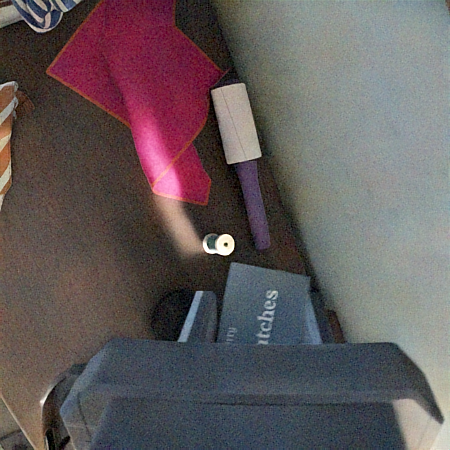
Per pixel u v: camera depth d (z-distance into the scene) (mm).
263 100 588
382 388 98
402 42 356
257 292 168
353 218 528
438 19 311
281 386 103
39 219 442
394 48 367
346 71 435
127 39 482
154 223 510
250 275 170
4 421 976
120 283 489
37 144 439
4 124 392
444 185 385
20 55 423
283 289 168
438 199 398
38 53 433
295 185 608
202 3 537
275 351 117
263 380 105
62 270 455
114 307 485
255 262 581
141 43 488
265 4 493
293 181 608
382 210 477
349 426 90
